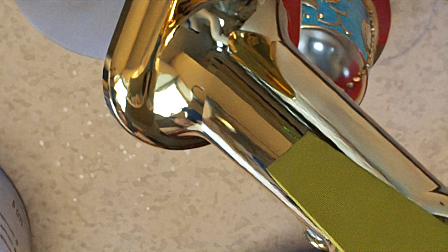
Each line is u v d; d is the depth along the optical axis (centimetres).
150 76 22.8
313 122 20.7
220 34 22.3
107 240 46.1
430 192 19.5
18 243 43.2
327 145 19.4
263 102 21.3
